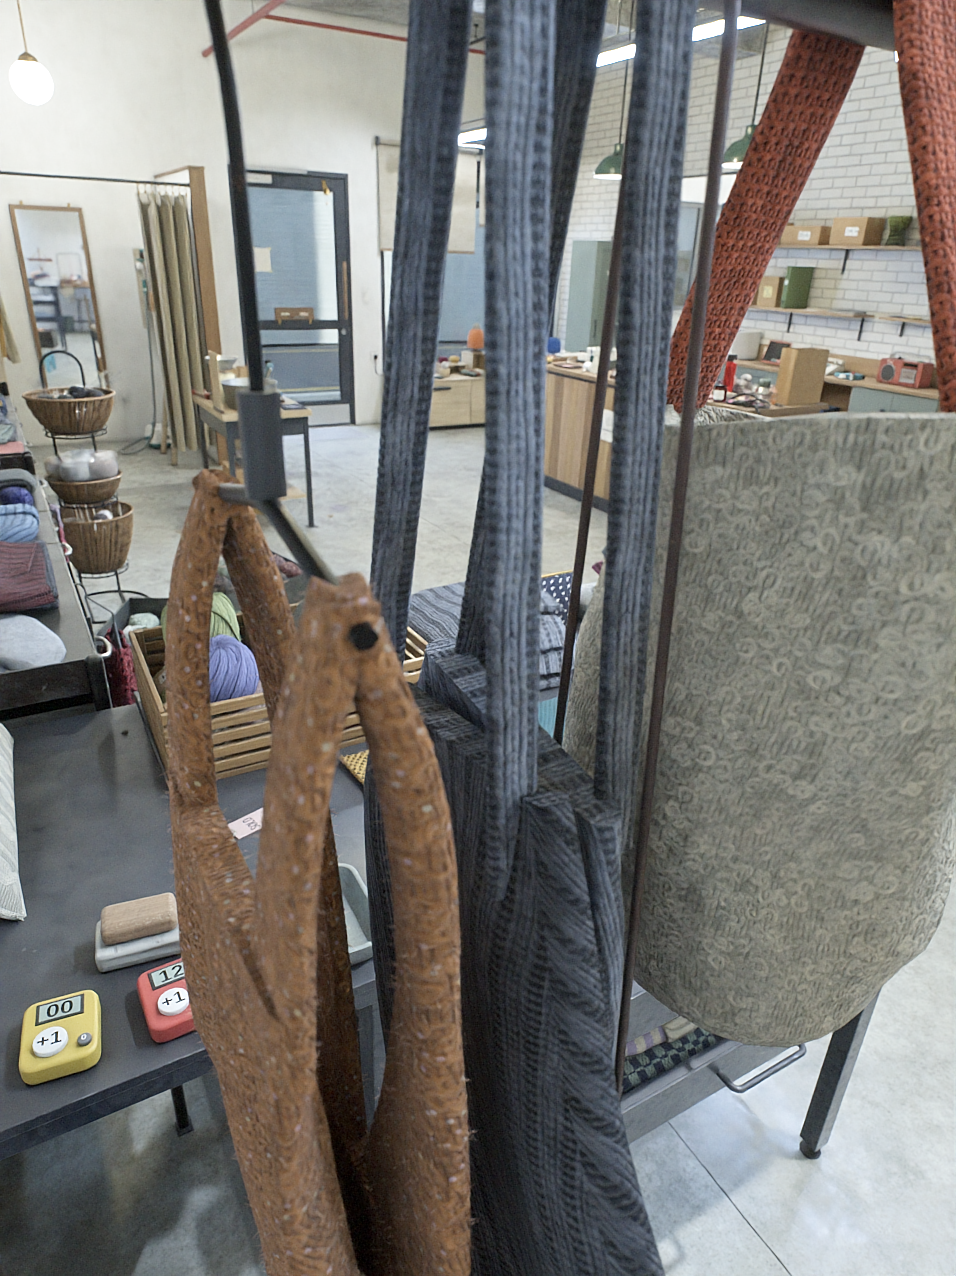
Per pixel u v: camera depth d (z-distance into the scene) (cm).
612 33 584.7
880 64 552.3
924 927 35.7
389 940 42.6
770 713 31.2
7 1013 72.6
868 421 26.1
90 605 402.6
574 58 25.9
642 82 22.7
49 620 143.0
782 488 28.9
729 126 666.2
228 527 29.5
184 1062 69.5
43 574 150.8
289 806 20.3
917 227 551.6
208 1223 150.1
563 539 520.8
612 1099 29.1
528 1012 29.9
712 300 36.2
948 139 26.7
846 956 35.8
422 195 26.1
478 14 678.3
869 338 596.1
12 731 114.1
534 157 21.7
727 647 31.7
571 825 28.9
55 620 143.1
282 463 23.7
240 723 103.6
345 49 702.5
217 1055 30.5
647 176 23.6
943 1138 169.3
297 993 22.2
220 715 109.0
